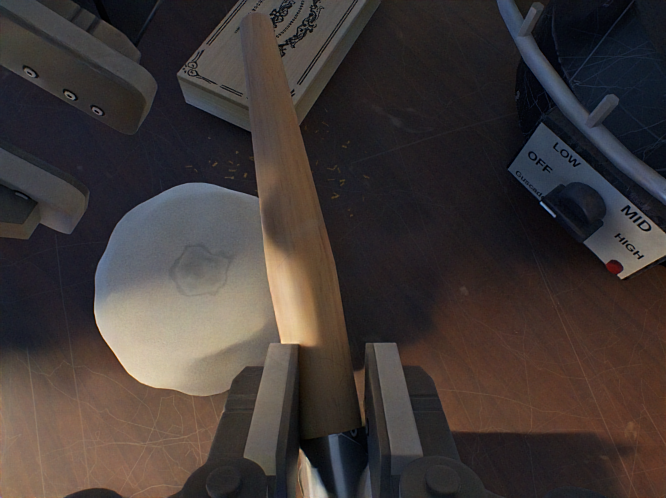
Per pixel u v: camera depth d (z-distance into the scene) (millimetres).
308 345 109
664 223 196
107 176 258
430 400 96
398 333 230
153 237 218
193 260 214
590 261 250
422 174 267
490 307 238
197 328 202
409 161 270
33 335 222
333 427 104
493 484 206
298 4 284
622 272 228
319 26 278
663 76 199
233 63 263
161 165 262
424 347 228
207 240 218
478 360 227
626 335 235
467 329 233
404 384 94
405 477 71
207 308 205
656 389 225
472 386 222
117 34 107
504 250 251
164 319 203
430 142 276
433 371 224
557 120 214
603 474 209
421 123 281
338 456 102
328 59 272
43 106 274
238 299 207
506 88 295
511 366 226
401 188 263
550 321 236
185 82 261
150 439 206
